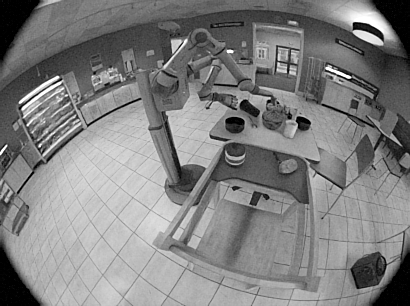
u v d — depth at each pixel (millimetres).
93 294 431
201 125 2380
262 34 5839
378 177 966
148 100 741
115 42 3048
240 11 2741
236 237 520
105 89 3178
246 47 3636
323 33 1939
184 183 1261
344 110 2701
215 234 541
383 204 633
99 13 1185
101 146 2206
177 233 1031
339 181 731
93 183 1485
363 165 514
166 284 677
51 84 1727
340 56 2073
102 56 3045
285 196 478
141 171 1630
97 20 1434
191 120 2562
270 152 628
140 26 3148
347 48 1709
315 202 358
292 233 899
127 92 3778
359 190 975
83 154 2072
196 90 4289
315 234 269
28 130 1352
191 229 400
